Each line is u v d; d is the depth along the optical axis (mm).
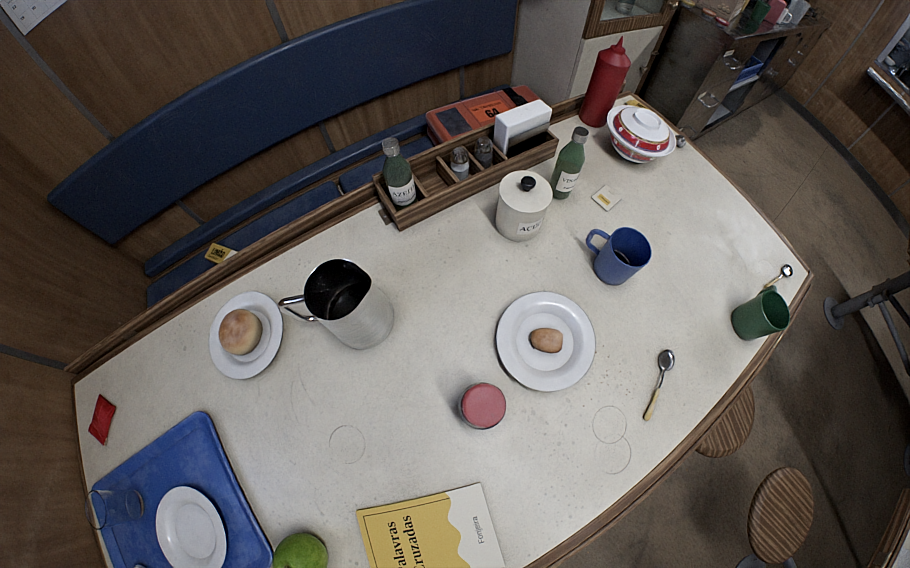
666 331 509
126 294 840
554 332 495
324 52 796
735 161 1674
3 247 401
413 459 445
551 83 1111
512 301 552
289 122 918
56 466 352
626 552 858
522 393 482
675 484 951
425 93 1166
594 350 484
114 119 598
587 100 698
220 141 825
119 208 749
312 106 919
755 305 444
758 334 447
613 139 658
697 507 894
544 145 643
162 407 477
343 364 515
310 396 491
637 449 427
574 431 450
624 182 662
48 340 473
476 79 1229
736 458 954
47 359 449
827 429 916
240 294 556
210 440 451
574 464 427
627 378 480
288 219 1025
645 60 1094
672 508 910
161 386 496
